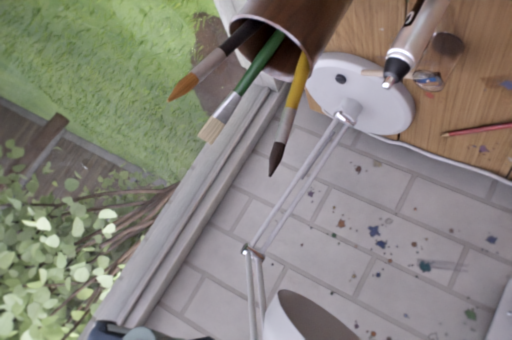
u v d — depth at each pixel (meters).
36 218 2.316
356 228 0.753
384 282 0.708
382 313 0.690
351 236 0.749
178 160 5.742
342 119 0.677
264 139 0.861
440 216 0.733
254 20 0.432
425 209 0.743
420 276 0.701
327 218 0.771
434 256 0.709
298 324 0.456
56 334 2.013
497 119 0.585
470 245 0.705
